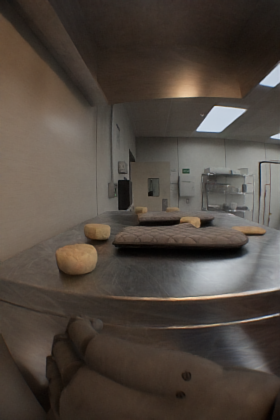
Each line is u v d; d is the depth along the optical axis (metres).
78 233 0.468
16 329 0.205
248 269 0.220
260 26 0.483
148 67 0.896
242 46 0.689
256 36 0.542
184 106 2.300
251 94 1.697
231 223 0.561
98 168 1.167
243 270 0.219
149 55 0.884
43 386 0.222
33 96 0.434
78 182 0.840
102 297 0.180
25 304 0.194
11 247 0.386
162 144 3.930
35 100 0.448
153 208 3.741
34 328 0.199
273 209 3.797
